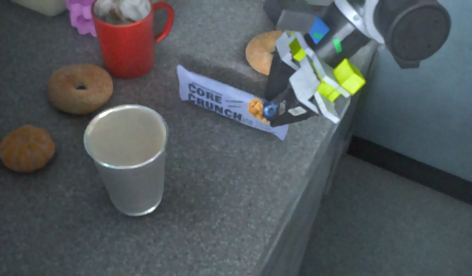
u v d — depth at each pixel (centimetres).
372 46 80.0
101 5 69.4
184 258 55.1
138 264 54.4
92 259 54.5
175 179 61.7
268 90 64.8
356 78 54.4
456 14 130.9
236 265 54.9
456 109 150.2
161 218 58.1
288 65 62.9
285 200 60.6
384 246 160.6
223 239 56.8
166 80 72.6
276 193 61.2
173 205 59.3
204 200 60.0
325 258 156.8
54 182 60.5
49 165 62.1
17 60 73.7
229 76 73.8
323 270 154.2
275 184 62.0
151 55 71.6
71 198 59.2
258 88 72.5
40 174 61.2
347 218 166.5
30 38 76.9
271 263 67.0
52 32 78.1
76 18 78.1
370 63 140.6
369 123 169.9
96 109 67.5
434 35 48.2
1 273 53.0
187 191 60.7
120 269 53.9
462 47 136.2
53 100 66.6
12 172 61.1
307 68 56.6
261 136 66.8
